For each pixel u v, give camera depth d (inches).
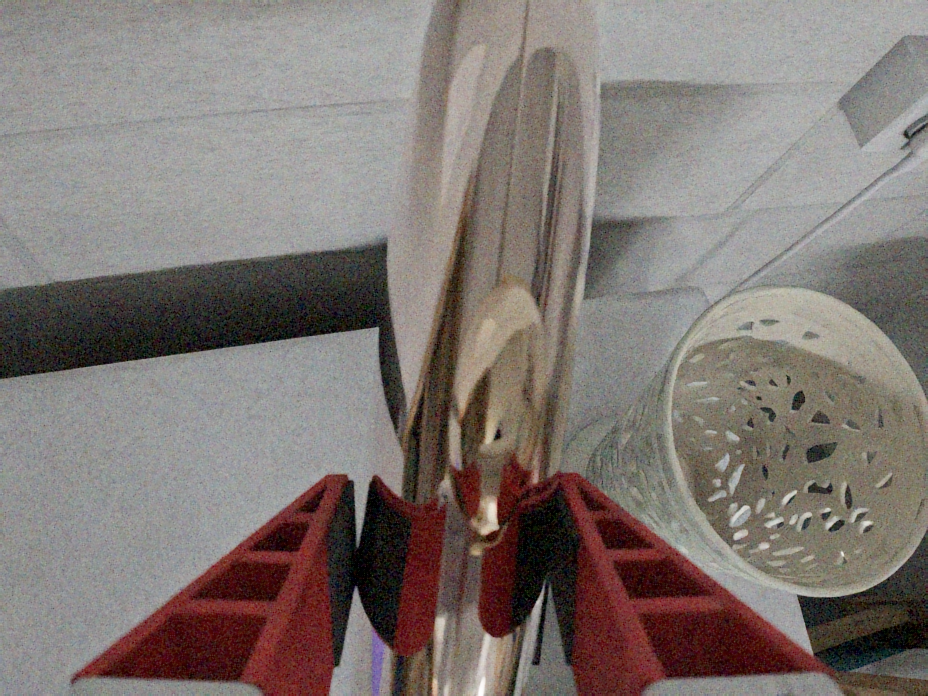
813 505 16.20
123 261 21.37
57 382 19.40
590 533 4.18
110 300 23.66
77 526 18.36
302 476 19.83
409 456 4.28
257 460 19.75
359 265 25.25
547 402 4.29
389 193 20.97
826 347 15.30
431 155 4.30
